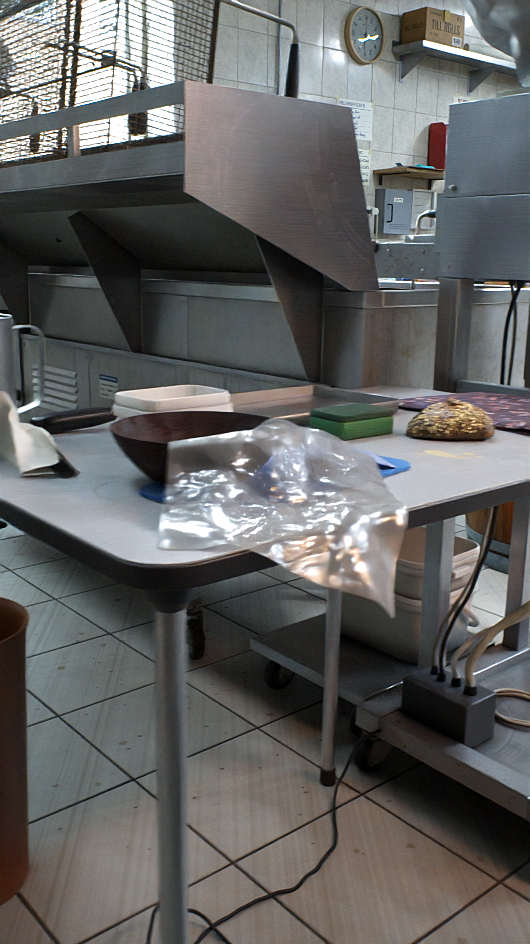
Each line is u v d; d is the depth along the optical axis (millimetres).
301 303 1591
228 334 1859
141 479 895
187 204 1645
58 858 1431
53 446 915
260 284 1808
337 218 1470
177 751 718
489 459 1008
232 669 2095
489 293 1769
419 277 1777
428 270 1757
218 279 1911
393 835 1501
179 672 704
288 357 1724
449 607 1720
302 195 1412
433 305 1668
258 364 1797
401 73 5317
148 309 2079
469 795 1615
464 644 1591
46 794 1600
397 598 1842
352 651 1922
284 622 2369
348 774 1676
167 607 681
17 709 1281
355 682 1782
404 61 5287
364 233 1516
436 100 5566
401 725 1601
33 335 2516
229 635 2282
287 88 1682
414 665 1860
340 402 1374
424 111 5515
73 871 1401
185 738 724
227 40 4502
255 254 1718
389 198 5344
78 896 1347
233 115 1299
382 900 1348
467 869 1419
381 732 1626
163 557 665
